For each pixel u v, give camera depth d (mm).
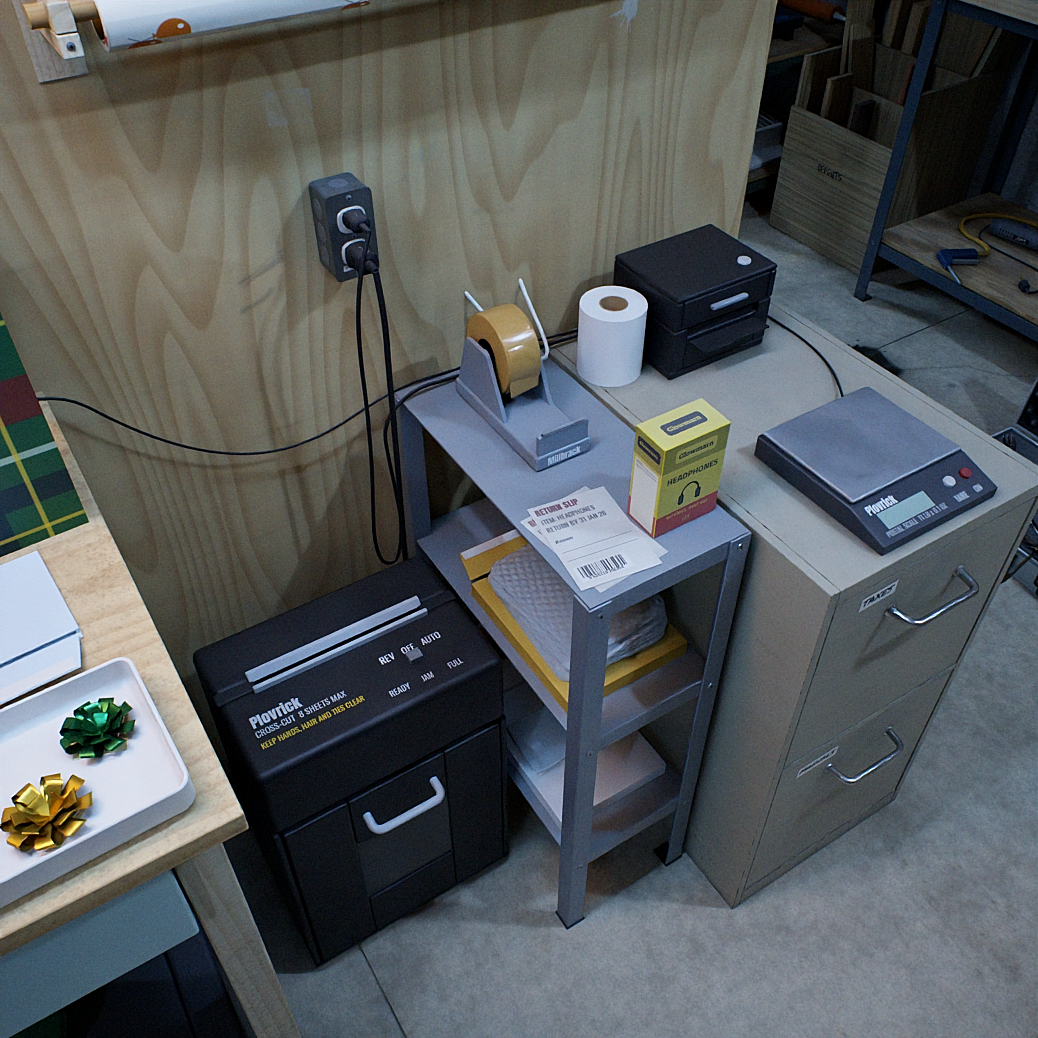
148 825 688
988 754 1783
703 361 1367
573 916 1540
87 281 1033
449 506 1541
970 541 1189
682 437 1042
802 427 1217
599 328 1285
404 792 1325
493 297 1339
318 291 1187
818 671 1176
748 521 1150
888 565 1099
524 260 1330
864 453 1180
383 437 1319
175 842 689
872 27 2902
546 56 1166
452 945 1539
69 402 1102
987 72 2757
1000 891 1600
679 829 1566
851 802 1584
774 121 3330
